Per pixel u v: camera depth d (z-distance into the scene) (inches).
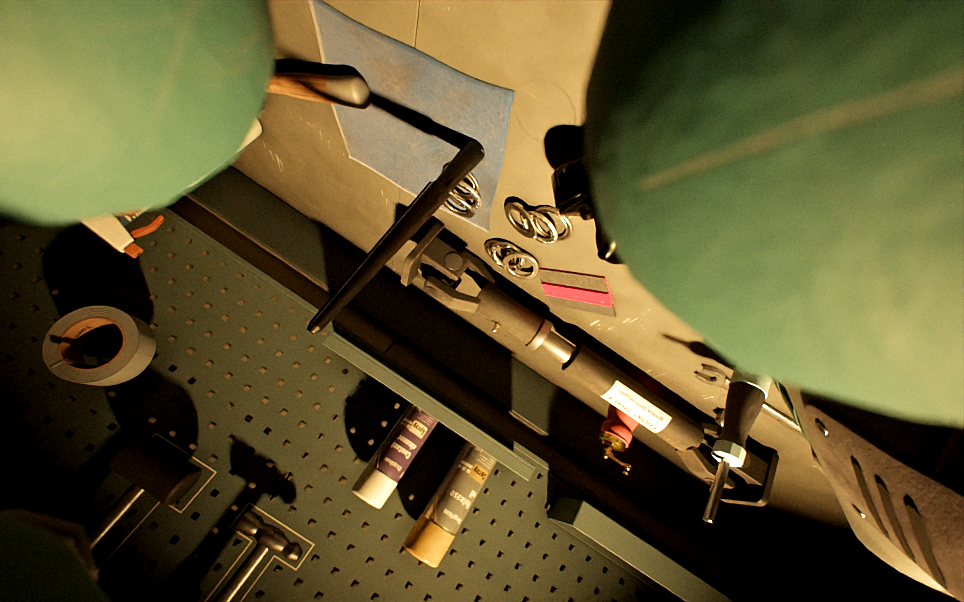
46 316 26.84
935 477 2.36
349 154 23.60
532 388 34.20
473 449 27.72
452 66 15.45
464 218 22.67
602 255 12.93
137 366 25.48
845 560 32.26
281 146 27.06
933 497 2.40
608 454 26.40
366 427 29.61
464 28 14.02
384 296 33.53
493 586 28.34
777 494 29.38
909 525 2.69
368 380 30.73
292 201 33.23
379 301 33.29
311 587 25.72
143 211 28.31
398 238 15.33
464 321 34.28
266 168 30.89
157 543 24.51
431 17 14.33
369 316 33.03
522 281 24.73
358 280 14.44
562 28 12.40
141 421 26.29
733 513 35.15
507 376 33.98
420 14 14.46
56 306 27.17
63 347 24.27
